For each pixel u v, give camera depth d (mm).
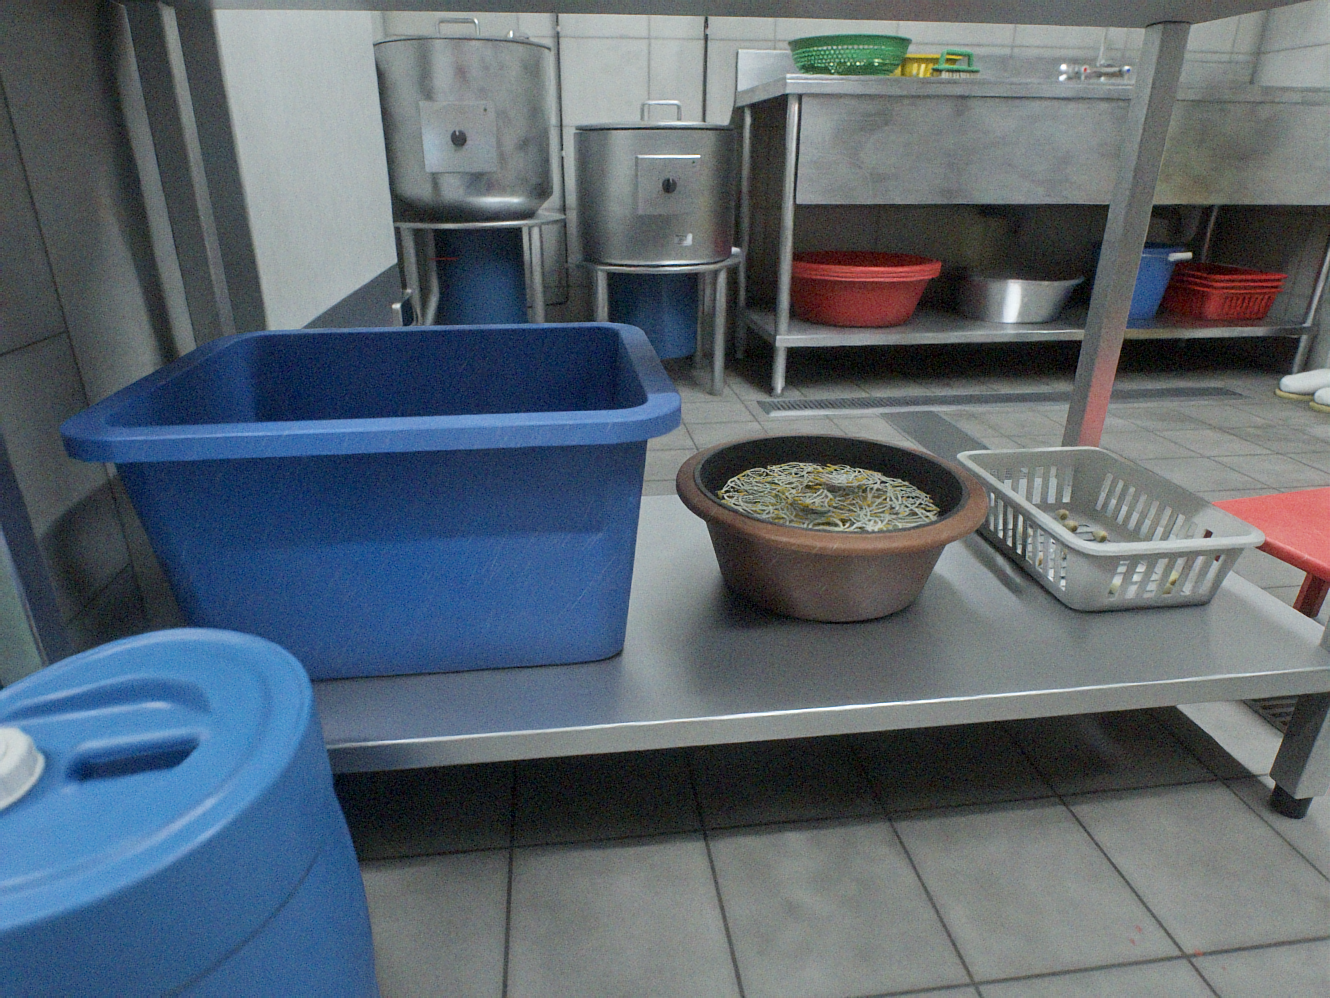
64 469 757
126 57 900
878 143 2133
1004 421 2172
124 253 881
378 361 976
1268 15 2667
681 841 833
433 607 728
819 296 2417
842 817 863
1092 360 1134
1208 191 2288
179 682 518
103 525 818
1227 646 806
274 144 1117
